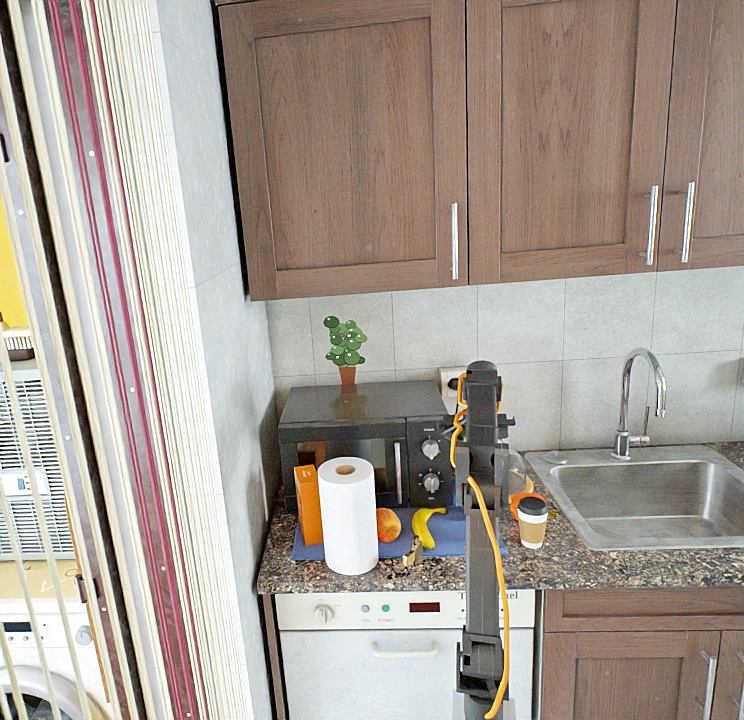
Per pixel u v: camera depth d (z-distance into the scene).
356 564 1.258
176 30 0.965
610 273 1.307
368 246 1.345
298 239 1.354
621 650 1.282
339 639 1.347
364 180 1.306
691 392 1.696
